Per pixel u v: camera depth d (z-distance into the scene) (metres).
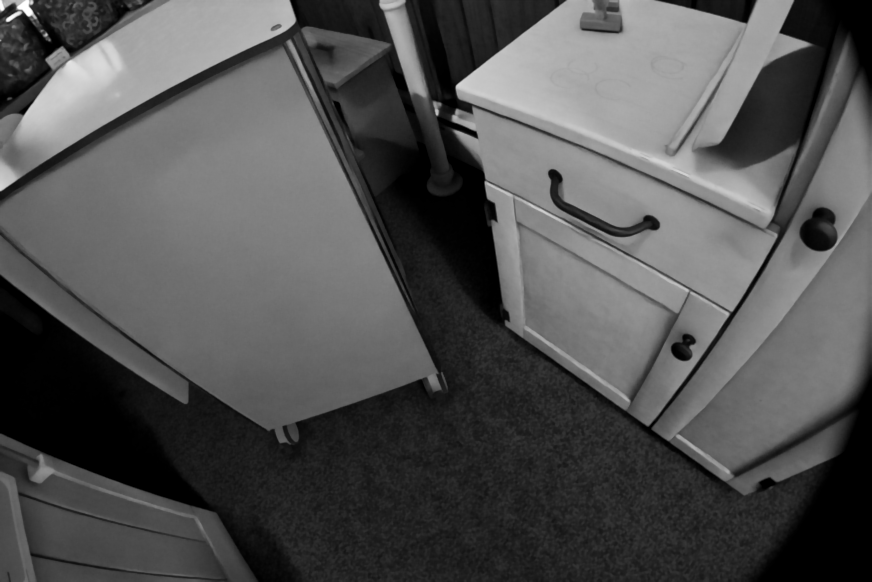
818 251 0.277
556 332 0.816
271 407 0.902
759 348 0.404
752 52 0.216
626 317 0.597
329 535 0.867
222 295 0.628
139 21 0.676
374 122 1.279
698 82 0.420
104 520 0.603
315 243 0.598
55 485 0.563
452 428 0.947
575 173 0.489
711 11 0.565
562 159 0.492
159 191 0.485
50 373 1.465
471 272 1.195
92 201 0.469
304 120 0.469
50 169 0.427
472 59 1.138
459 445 0.917
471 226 1.294
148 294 0.593
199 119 0.438
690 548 0.618
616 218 0.480
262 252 0.587
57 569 0.429
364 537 0.845
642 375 0.656
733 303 0.398
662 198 0.403
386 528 0.845
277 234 0.572
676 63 0.451
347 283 0.670
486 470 0.863
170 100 0.415
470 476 0.866
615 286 0.574
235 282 0.615
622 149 0.402
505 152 0.571
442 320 1.132
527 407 0.921
